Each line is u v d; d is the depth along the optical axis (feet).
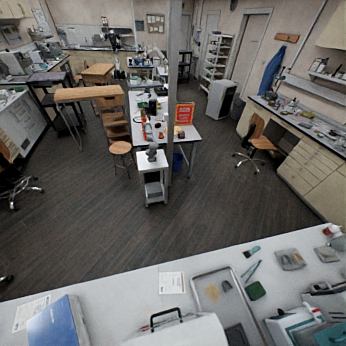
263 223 6.662
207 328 1.352
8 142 7.271
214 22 15.916
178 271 2.952
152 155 5.255
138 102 8.869
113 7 18.421
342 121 7.116
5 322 2.370
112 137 10.467
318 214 7.002
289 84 9.261
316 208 6.873
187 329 1.365
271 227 6.547
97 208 6.820
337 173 5.952
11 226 6.086
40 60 12.800
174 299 2.654
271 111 8.374
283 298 2.730
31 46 13.027
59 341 1.977
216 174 8.674
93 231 6.090
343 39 5.976
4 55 9.540
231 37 13.323
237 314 2.542
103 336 2.312
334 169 6.028
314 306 2.524
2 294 4.627
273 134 9.673
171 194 7.545
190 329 1.362
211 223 6.555
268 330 2.381
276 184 8.333
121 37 20.515
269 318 2.401
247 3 11.473
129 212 6.751
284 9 8.944
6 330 2.311
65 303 2.236
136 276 2.865
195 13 19.707
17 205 6.750
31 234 5.903
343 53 6.766
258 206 7.273
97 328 2.368
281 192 7.948
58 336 2.007
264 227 6.533
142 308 2.554
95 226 6.237
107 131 9.818
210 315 1.465
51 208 6.720
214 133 11.848
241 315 2.536
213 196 7.572
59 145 9.919
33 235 5.880
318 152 6.489
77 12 18.087
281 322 2.153
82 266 5.231
